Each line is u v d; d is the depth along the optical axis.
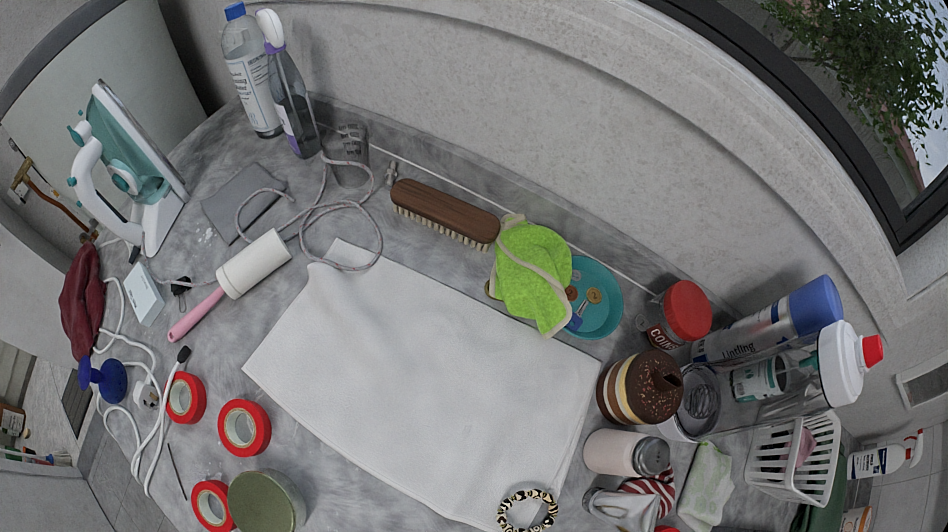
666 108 0.230
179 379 0.258
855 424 0.258
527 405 0.318
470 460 0.279
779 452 0.229
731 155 0.218
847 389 0.091
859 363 0.089
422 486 0.270
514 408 0.311
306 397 0.298
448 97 0.361
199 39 0.466
